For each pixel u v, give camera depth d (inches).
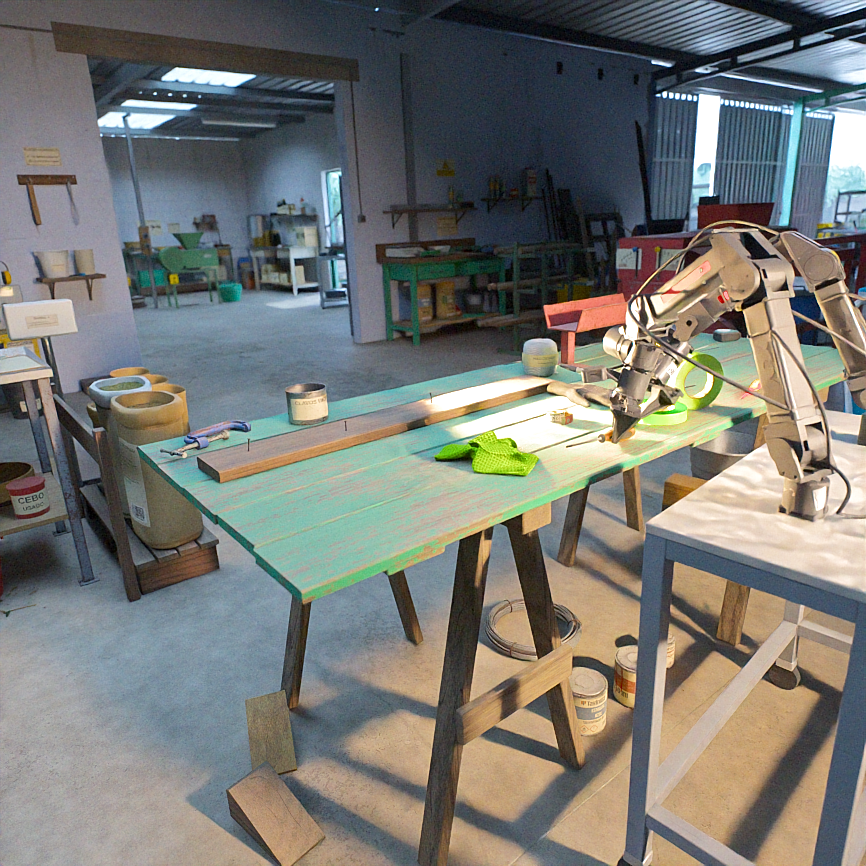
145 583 90.51
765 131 444.36
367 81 249.20
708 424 56.15
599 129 332.54
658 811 45.39
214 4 210.98
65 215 198.34
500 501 42.78
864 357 48.66
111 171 491.09
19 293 183.49
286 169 492.11
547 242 232.02
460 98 276.80
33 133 189.13
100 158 200.70
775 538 37.03
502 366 81.30
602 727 63.30
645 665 42.18
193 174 527.03
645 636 41.62
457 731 47.33
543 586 50.52
